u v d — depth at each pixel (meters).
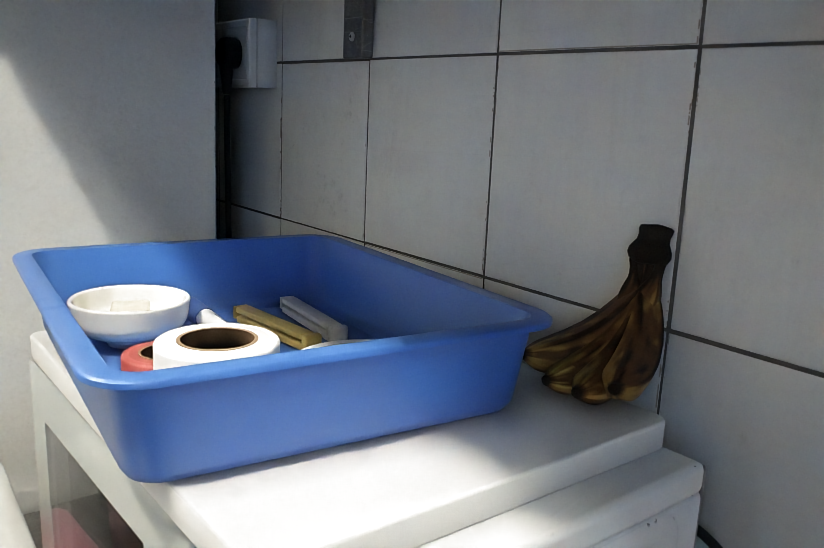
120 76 0.864
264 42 0.979
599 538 0.423
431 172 0.765
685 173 0.541
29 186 0.829
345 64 0.869
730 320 0.523
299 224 0.987
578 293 0.628
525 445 0.454
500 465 0.426
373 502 0.380
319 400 0.416
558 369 0.531
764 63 0.487
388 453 0.435
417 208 0.788
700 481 0.486
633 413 0.510
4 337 0.843
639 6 0.557
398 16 0.783
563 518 0.412
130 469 0.378
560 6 0.615
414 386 0.449
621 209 0.587
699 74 0.525
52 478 0.626
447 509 0.386
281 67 0.987
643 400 0.587
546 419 0.494
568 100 0.618
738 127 0.506
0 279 0.829
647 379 0.504
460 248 0.741
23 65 0.803
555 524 0.406
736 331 0.521
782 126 0.482
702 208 0.532
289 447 0.416
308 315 0.654
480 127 0.703
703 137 0.527
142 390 0.361
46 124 0.828
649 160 0.563
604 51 0.587
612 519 0.428
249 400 0.393
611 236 0.597
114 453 0.390
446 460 0.430
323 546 0.341
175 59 0.898
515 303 0.520
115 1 0.846
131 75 0.871
